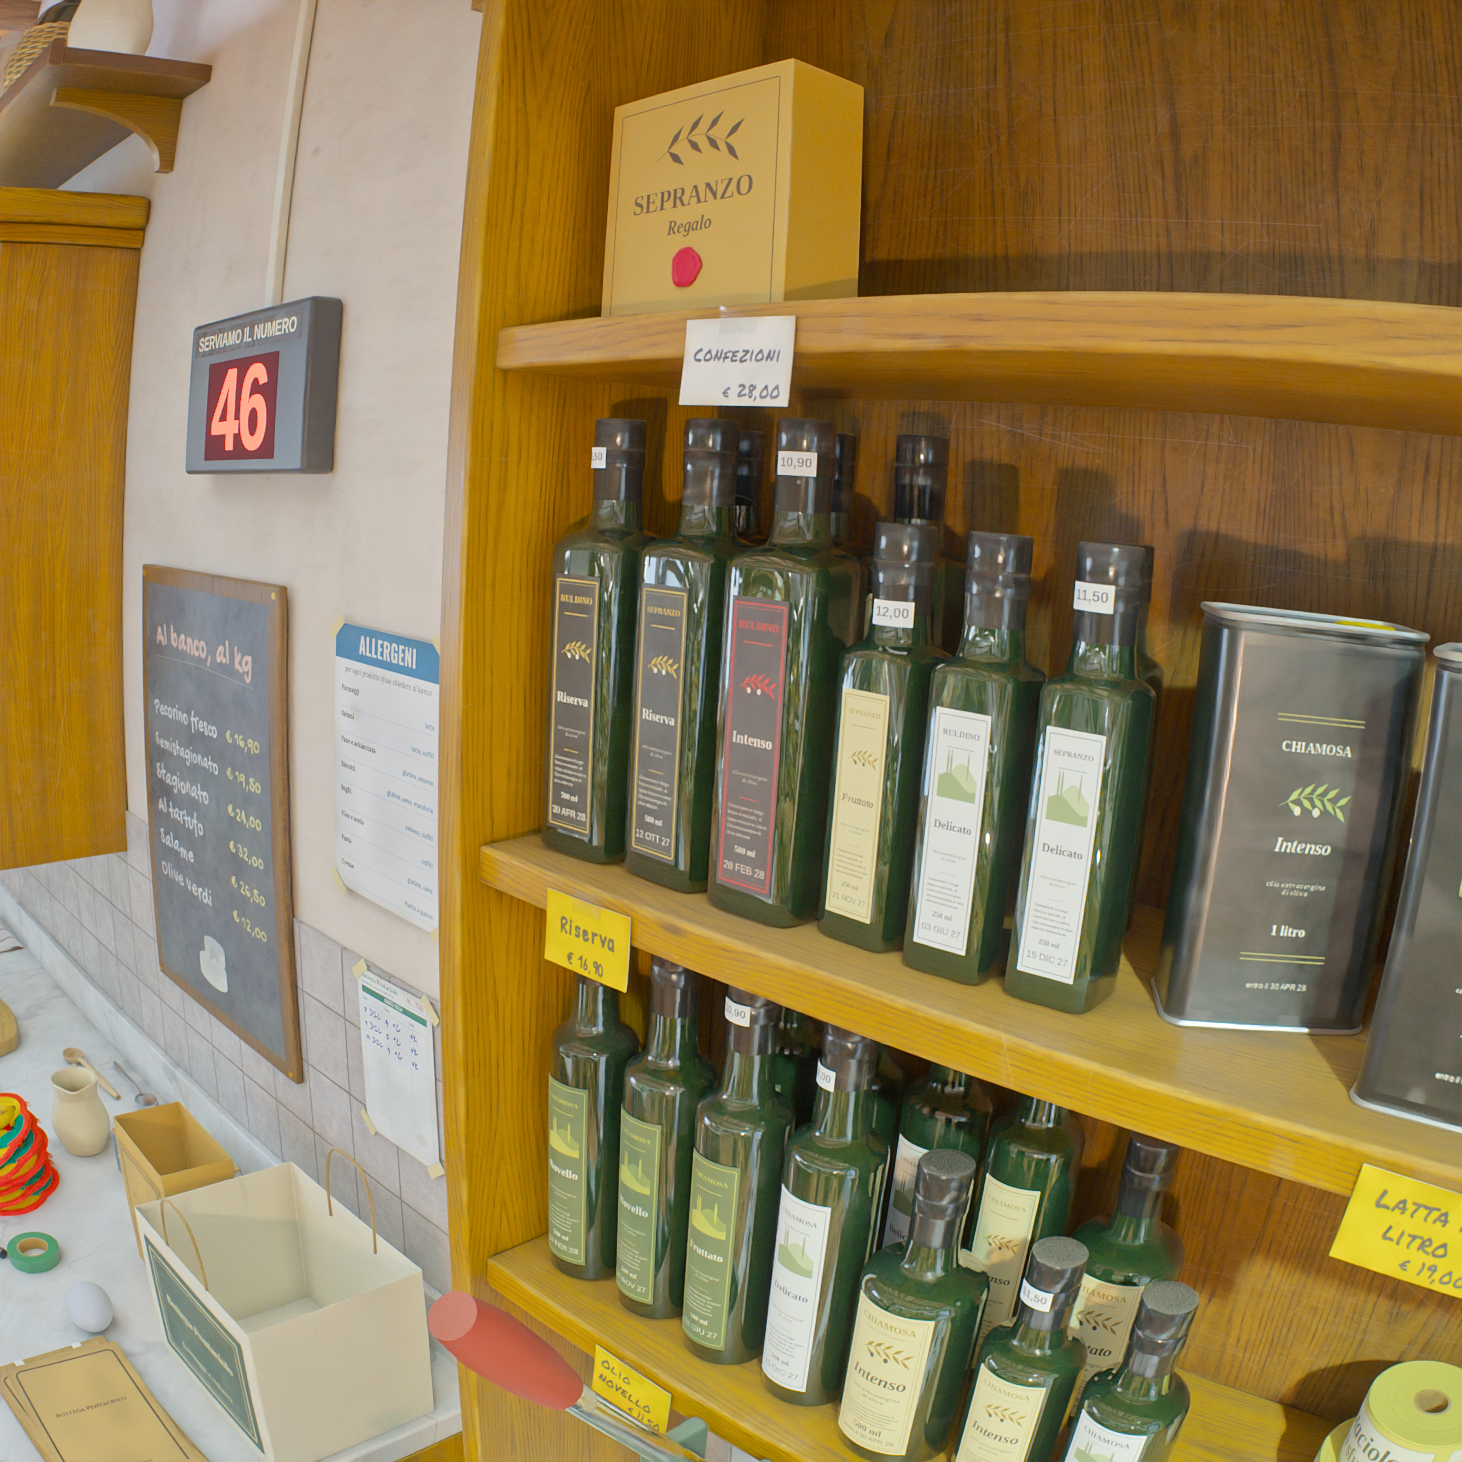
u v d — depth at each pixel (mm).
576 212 749
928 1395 611
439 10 1140
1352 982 508
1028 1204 671
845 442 748
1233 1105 451
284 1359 1071
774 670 636
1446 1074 411
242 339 1374
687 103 683
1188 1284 699
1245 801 509
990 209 738
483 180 697
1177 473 675
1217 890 518
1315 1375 630
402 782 1255
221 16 1518
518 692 784
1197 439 663
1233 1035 519
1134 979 591
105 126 1691
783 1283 677
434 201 1161
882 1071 762
